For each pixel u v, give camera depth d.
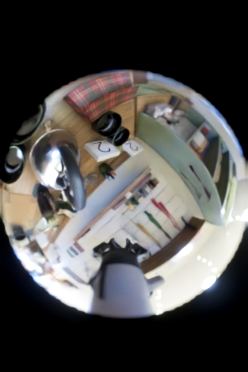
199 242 0.527
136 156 0.624
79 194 0.133
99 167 0.516
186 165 0.414
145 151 0.618
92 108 0.098
